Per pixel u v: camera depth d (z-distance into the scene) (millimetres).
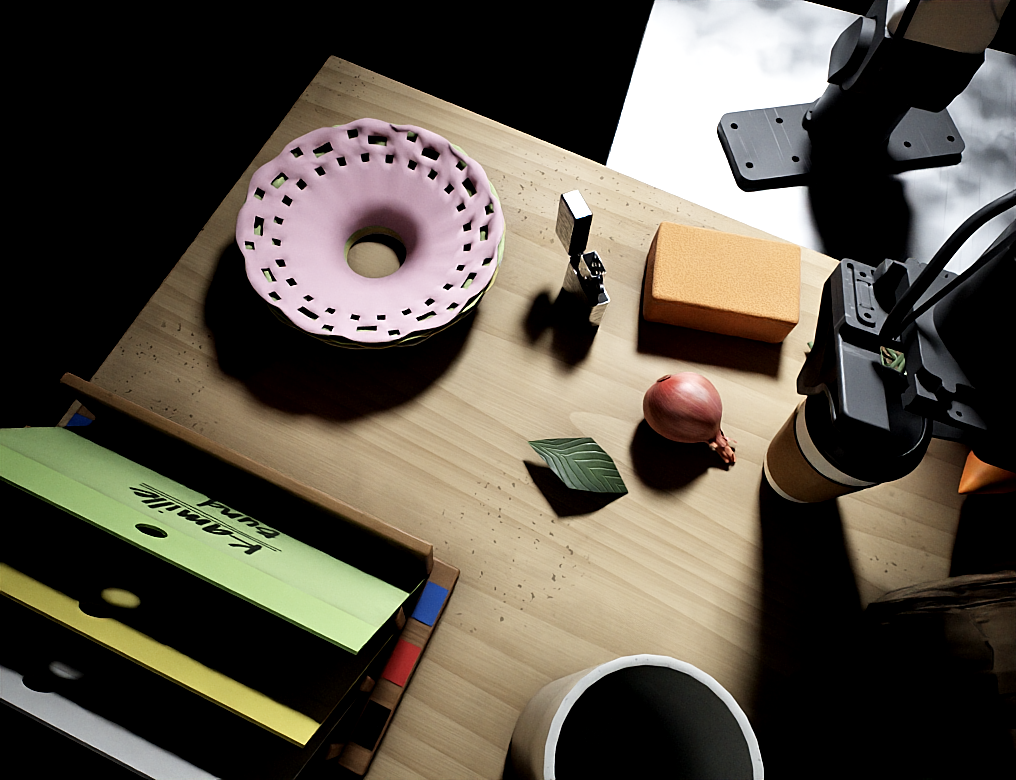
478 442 518
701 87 703
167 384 519
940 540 513
